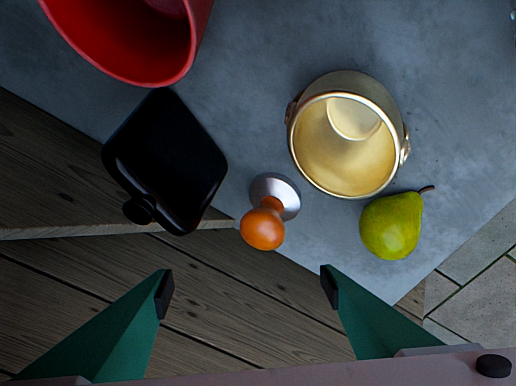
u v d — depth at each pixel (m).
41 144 0.463
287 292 0.717
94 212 0.465
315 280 0.765
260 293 0.685
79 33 0.344
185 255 0.637
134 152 0.392
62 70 0.449
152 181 0.403
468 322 1.994
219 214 0.560
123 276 0.571
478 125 0.457
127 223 0.481
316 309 0.738
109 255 0.572
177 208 0.423
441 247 0.580
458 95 0.436
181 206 0.428
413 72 0.424
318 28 0.402
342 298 0.161
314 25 0.401
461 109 0.446
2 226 0.407
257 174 0.521
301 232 0.580
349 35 0.405
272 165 0.510
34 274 0.511
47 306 0.504
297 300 0.722
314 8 0.391
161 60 0.371
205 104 0.463
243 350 0.626
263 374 0.075
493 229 1.605
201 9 0.337
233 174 0.523
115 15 0.369
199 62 0.432
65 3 0.335
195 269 0.637
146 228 0.501
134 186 0.393
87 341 0.108
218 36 0.414
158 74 0.362
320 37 0.408
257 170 0.517
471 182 0.506
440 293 1.871
